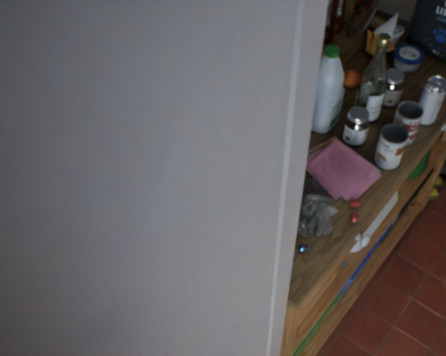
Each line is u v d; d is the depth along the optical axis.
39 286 0.489
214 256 0.788
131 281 0.623
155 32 0.445
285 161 0.823
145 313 0.695
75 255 0.510
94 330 0.610
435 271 2.387
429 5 1.790
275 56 0.634
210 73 0.541
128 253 0.586
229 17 0.520
